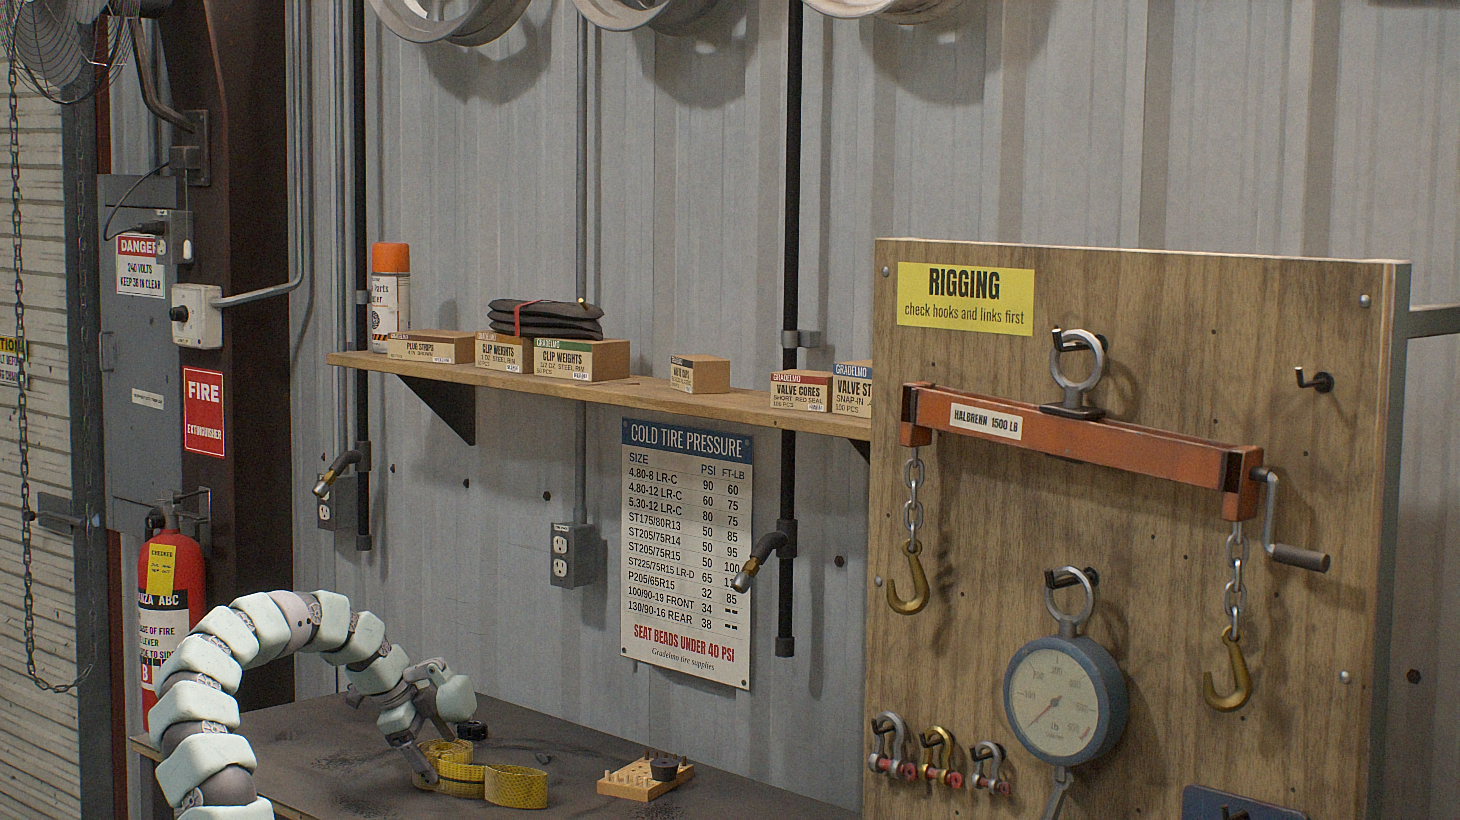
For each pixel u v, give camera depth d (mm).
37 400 4646
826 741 3035
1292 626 2039
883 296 2393
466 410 3527
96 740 4574
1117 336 2162
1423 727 2349
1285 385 2023
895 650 2424
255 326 3946
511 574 3553
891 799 2448
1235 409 2066
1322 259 1985
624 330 3290
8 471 4783
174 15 3788
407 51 3623
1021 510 2272
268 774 3064
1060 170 2653
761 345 3044
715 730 3210
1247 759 2089
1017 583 2284
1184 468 2046
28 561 4346
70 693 4644
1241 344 2055
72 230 4411
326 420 3884
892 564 2416
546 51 3376
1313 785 2036
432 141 3617
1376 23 2320
